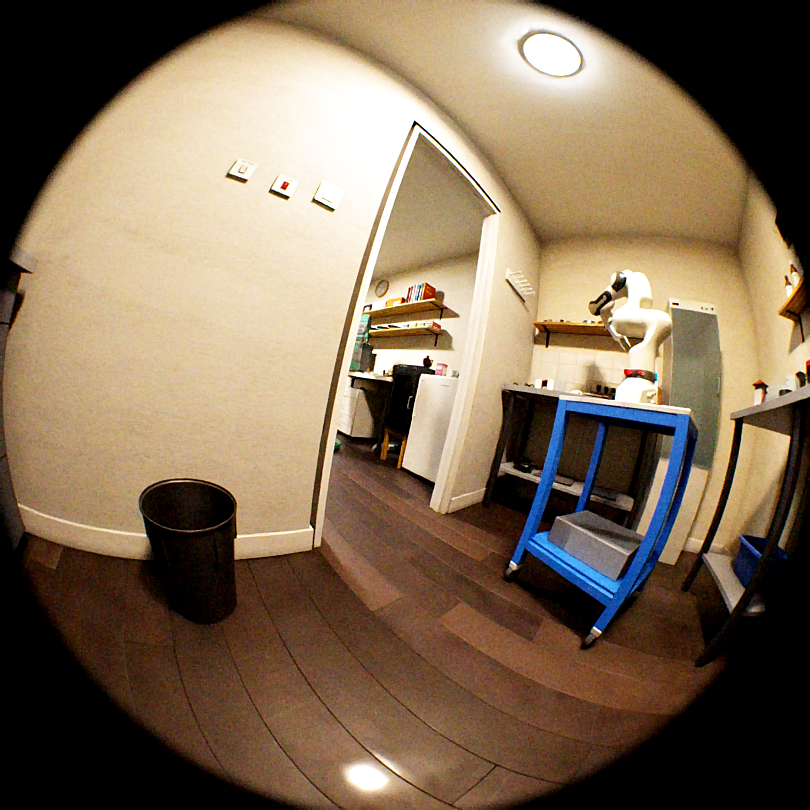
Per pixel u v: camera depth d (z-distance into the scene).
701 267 0.811
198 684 0.154
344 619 0.523
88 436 0.292
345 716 0.221
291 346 0.684
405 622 0.554
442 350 2.732
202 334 0.505
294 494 0.756
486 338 1.405
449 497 1.404
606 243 1.469
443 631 0.529
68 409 0.238
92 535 0.258
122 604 0.199
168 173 0.283
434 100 0.780
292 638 0.405
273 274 0.601
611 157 0.709
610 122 0.452
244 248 0.525
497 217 1.346
